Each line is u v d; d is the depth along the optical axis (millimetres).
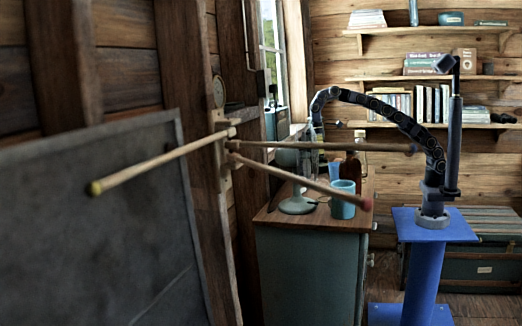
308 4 2056
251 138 1235
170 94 863
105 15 653
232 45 1157
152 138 583
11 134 474
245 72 1169
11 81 458
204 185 905
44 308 356
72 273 406
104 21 652
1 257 306
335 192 529
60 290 384
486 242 1572
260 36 1560
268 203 1262
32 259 346
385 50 1969
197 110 846
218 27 1155
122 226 509
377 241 2356
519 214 1901
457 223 1250
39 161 361
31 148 346
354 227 995
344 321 1128
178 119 654
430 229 1233
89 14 451
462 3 1700
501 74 1729
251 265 1408
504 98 1761
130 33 737
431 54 1709
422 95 1809
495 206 1870
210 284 1010
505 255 1540
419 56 1743
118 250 498
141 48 791
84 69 454
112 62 688
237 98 1210
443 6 1751
